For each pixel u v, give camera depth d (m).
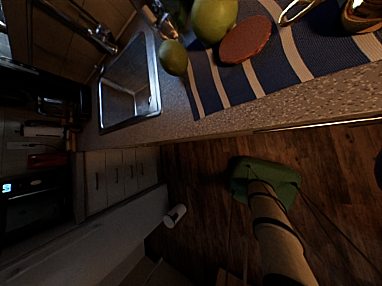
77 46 0.408
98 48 0.423
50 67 0.494
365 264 0.590
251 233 0.897
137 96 0.611
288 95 0.125
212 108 0.176
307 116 0.116
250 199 0.546
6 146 0.792
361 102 0.097
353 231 0.614
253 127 0.144
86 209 0.748
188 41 0.209
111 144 0.404
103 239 0.755
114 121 0.513
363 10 0.085
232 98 0.159
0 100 0.372
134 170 1.109
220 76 0.170
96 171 0.834
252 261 0.889
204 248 1.135
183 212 1.205
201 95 0.189
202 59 0.189
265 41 0.126
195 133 0.196
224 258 1.017
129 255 1.377
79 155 0.740
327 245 0.667
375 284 0.572
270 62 0.134
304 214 0.725
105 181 0.874
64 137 0.850
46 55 0.434
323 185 0.681
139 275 1.302
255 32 0.129
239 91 0.154
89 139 0.562
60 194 0.726
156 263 1.413
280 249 0.275
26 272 0.496
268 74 0.135
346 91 0.102
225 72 0.166
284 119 0.127
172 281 1.219
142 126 0.291
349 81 0.101
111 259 0.774
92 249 0.698
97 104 0.490
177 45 0.158
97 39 0.339
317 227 0.692
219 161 1.062
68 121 0.622
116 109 0.531
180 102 0.217
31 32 0.350
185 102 0.210
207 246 1.116
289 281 0.211
